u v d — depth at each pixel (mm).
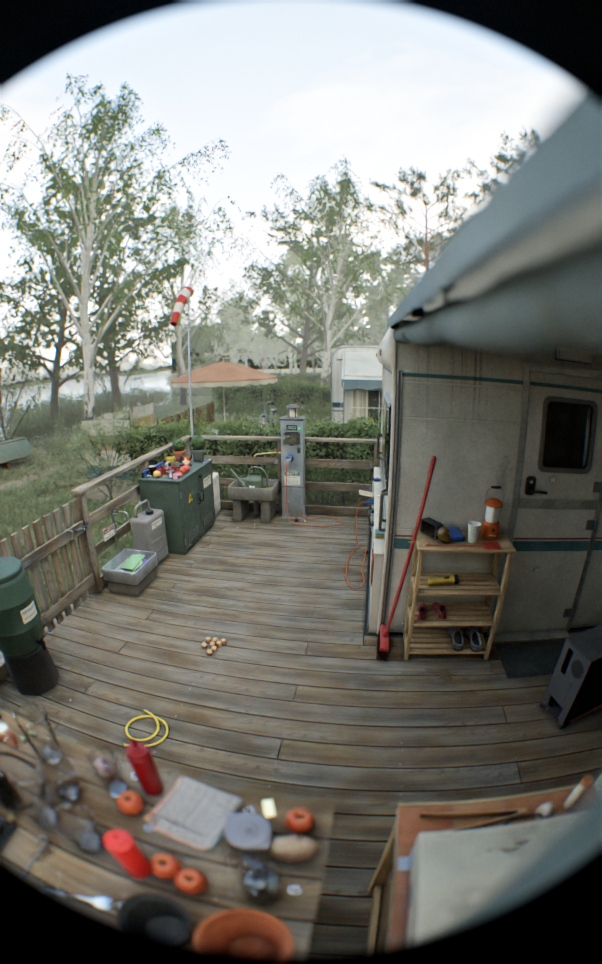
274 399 15828
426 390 2374
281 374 24419
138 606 3144
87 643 2615
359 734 1941
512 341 354
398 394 2399
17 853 505
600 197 193
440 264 483
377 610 2793
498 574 2579
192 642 2740
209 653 2599
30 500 6853
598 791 107
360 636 2812
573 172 118
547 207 152
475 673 2323
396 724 1989
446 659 2493
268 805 777
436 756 1731
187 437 5070
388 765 1714
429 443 2450
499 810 780
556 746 1611
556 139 122
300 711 2129
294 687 2327
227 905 504
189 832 681
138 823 691
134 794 731
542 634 2595
